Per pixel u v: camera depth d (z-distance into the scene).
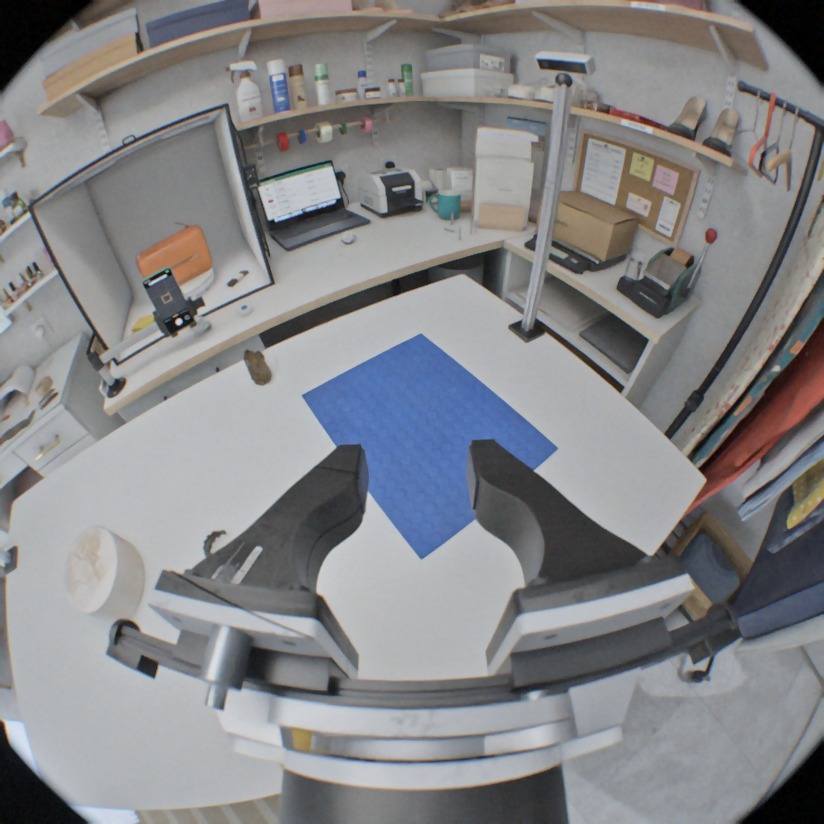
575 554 0.074
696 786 0.377
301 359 0.677
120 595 0.323
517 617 0.055
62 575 0.359
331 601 0.389
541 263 0.561
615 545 0.074
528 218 1.070
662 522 0.421
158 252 0.704
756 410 0.539
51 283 0.696
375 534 0.448
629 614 0.052
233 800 0.189
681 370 0.961
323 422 0.568
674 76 0.420
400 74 0.917
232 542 0.081
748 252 0.563
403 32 0.763
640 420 0.545
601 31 0.461
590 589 0.057
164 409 0.610
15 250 0.509
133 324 0.786
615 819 0.401
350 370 0.643
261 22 0.431
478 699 0.054
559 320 0.985
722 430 0.518
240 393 0.626
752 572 0.543
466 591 0.393
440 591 0.395
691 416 0.987
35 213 0.312
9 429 0.585
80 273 0.531
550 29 0.570
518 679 0.053
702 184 0.581
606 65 0.556
